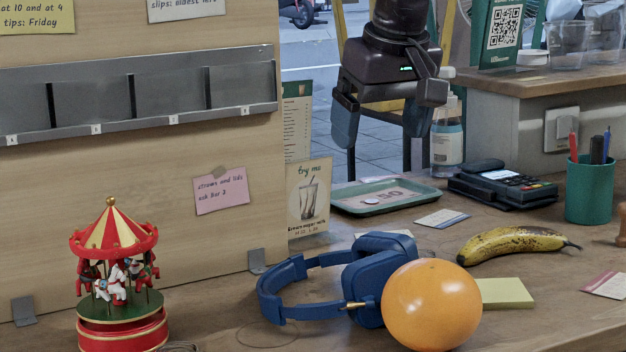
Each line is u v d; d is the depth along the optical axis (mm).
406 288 905
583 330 980
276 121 1158
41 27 988
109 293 924
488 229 1325
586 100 1619
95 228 925
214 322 1030
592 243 1252
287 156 1458
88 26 1014
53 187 1037
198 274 1154
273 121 1156
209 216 1143
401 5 853
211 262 1160
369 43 880
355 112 896
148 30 1048
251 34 1113
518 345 949
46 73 999
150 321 964
